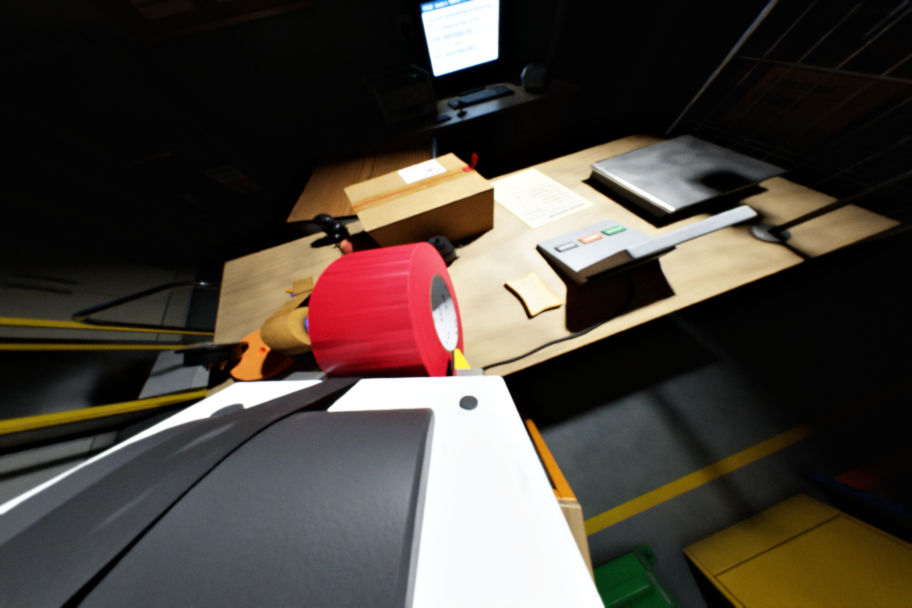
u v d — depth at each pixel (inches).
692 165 19.48
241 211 63.58
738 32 62.19
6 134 33.96
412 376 3.37
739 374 38.61
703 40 66.62
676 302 15.07
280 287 20.24
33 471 36.99
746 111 24.20
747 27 60.54
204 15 34.55
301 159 53.72
